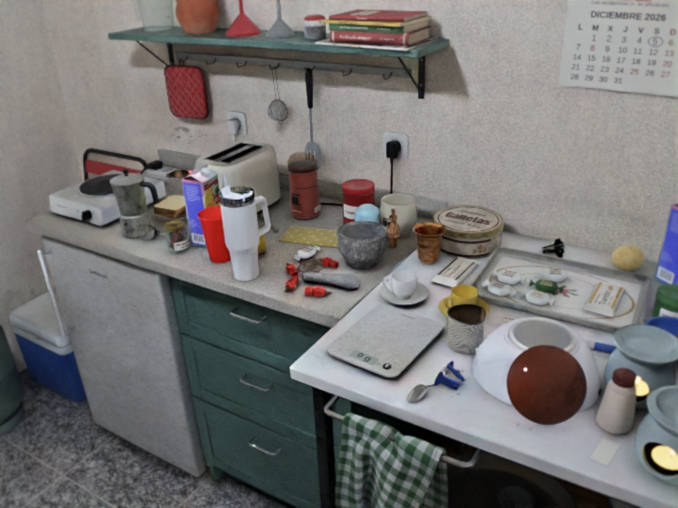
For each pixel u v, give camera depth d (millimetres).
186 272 1641
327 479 1403
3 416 2342
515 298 1453
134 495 2108
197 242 1760
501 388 1136
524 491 1738
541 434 1064
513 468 1812
